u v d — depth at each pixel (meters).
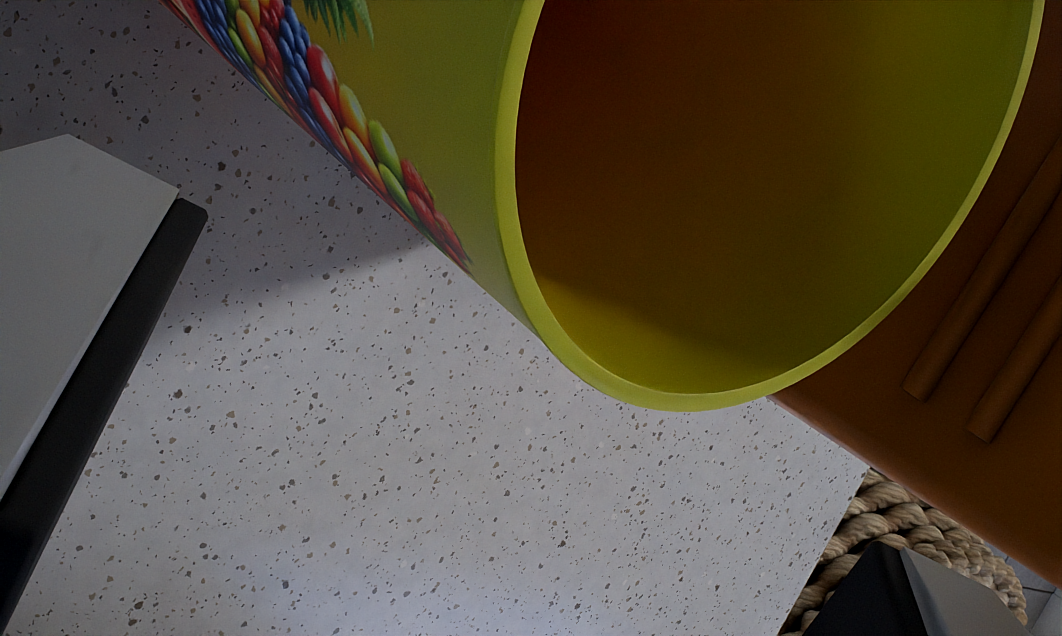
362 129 0.180
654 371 0.186
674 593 0.417
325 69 0.182
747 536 0.426
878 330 0.234
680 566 0.413
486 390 0.345
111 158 0.083
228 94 0.277
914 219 0.203
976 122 0.201
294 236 0.298
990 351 0.221
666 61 0.235
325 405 0.320
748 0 0.227
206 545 0.317
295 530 0.329
